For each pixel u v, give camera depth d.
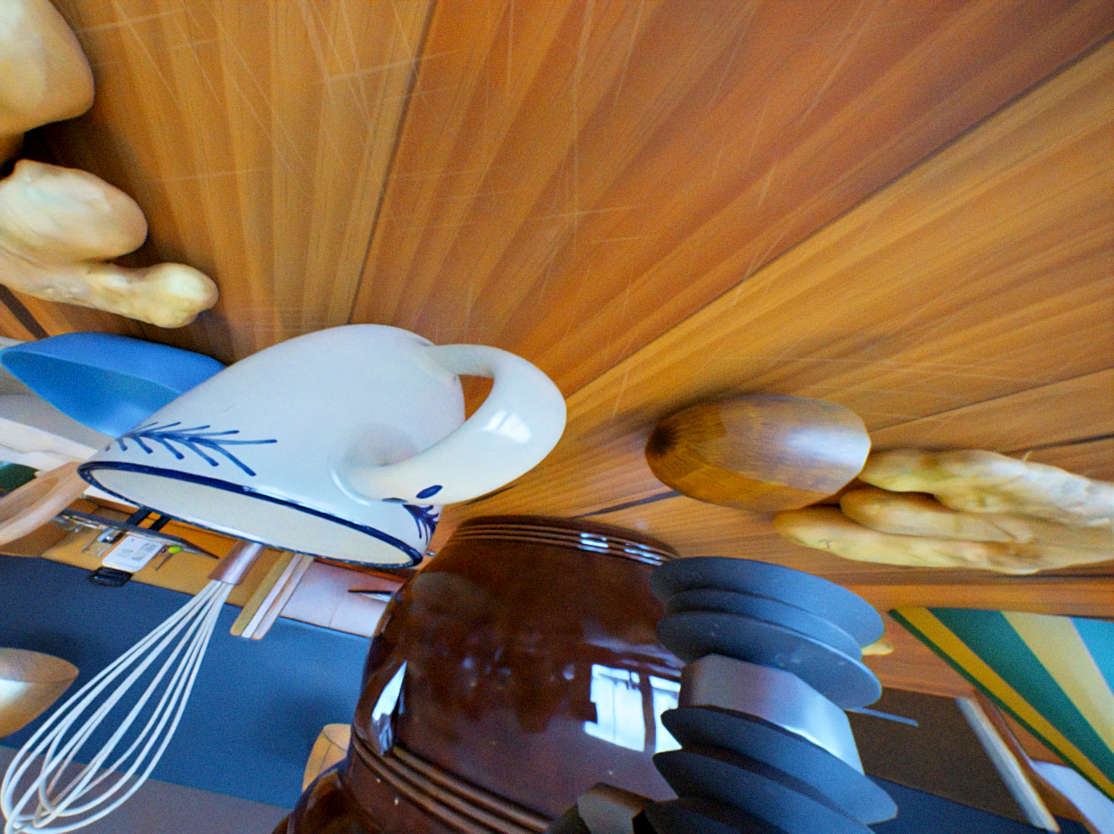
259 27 0.069
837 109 0.063
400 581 3.600
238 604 3.128
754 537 0.229
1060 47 0.053
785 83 0.061
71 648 2.765
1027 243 0.073
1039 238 0.072
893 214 0.073
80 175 0.092
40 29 0.067
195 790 2.399
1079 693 0.218
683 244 0.087
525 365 0.056
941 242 0.076
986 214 0.070
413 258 0.106
